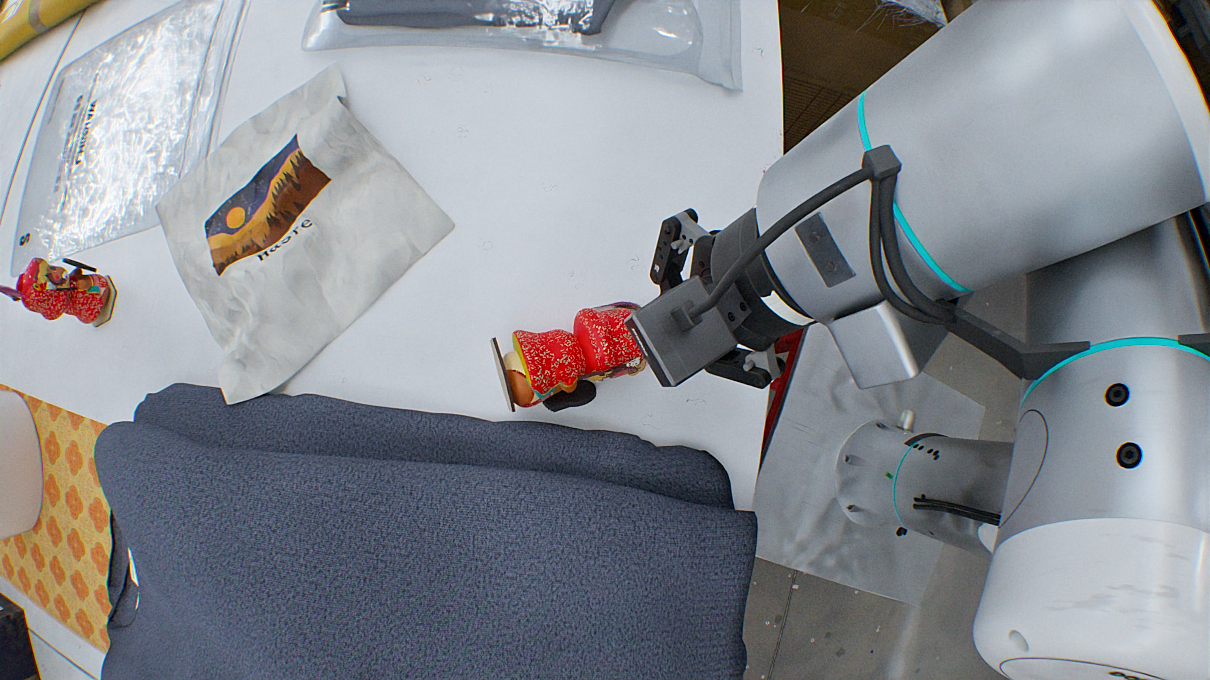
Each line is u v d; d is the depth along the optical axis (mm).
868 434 608
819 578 1310
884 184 141
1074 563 77
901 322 174
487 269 443
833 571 621
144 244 445
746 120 452
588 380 438
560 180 447
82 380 436
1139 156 66
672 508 367
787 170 196
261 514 310
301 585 303
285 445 381
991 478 354
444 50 455
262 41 458
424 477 358
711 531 364
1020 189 104
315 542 317
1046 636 76
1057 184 93
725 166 449
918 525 468
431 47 456
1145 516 63
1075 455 92
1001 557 109
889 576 620
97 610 420
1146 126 59
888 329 175
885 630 1299
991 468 361
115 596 370
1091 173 82
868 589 619
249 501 310
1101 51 60
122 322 440
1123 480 73
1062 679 81
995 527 326
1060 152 86
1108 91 64
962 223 128
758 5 460
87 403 435
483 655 321
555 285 442
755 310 253
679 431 436
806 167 182
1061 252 111
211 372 437
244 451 328
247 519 306
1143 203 74
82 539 425
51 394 435
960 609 1301
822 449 630
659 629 349
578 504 359
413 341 439
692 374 238
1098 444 85
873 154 142
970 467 391
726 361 339
